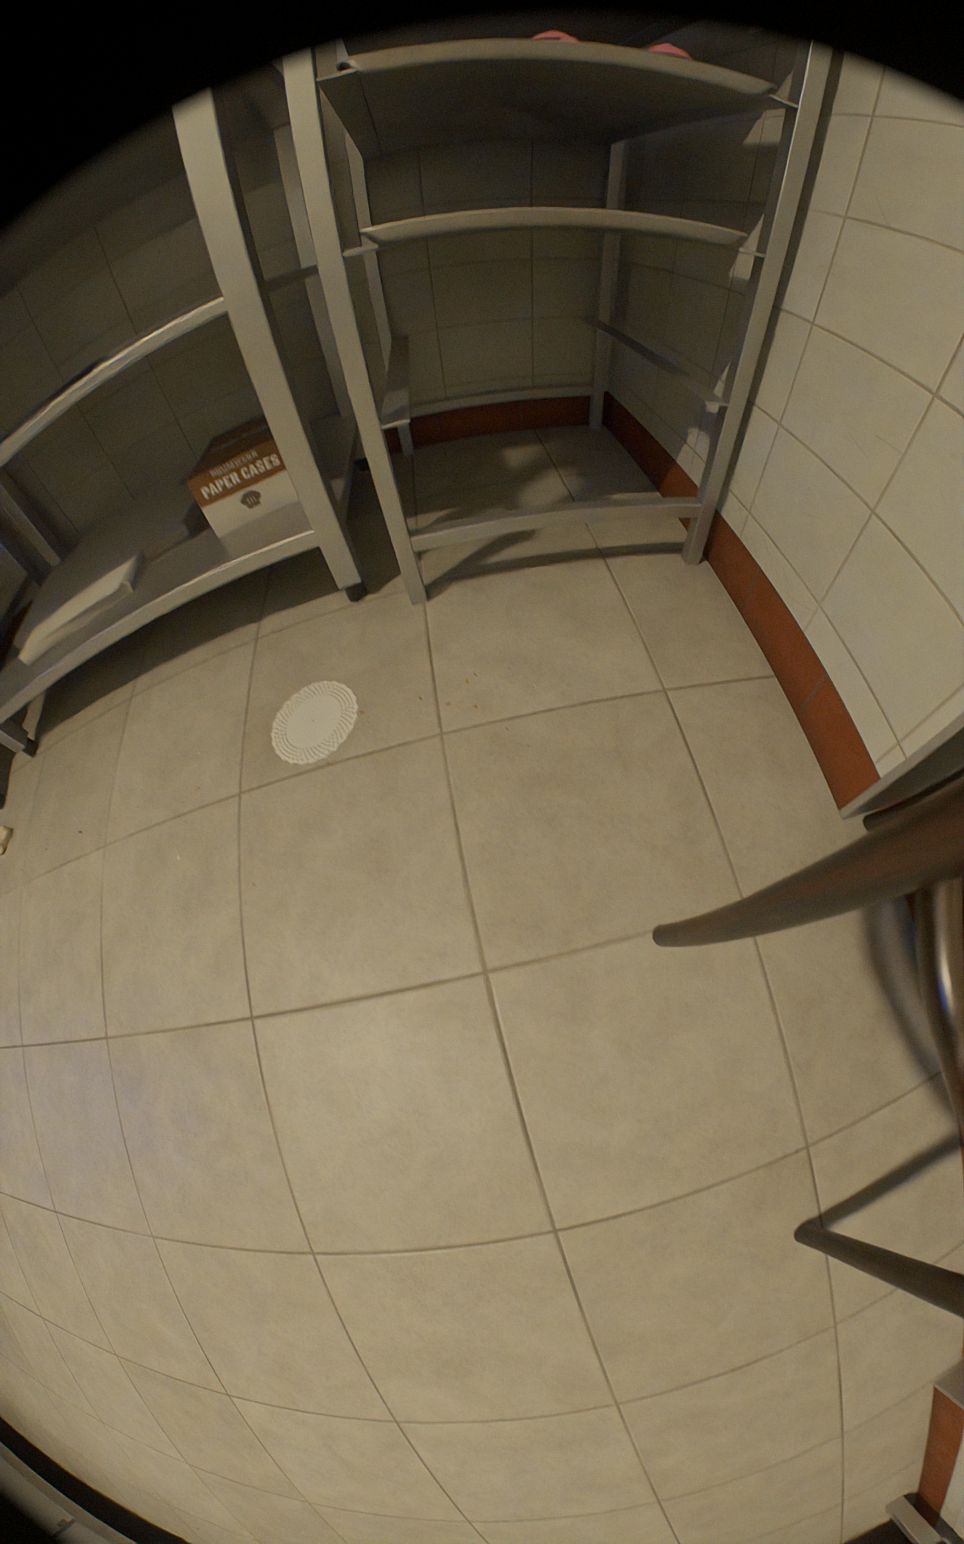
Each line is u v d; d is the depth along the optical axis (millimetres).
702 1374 345
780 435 399
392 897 513
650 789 561
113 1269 314
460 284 446
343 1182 415
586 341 630
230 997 468
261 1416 265
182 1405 234
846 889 194
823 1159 436
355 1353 338
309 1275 371
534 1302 382
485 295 484
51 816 526
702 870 533
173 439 516
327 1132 432
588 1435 308
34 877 492
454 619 634
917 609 338
